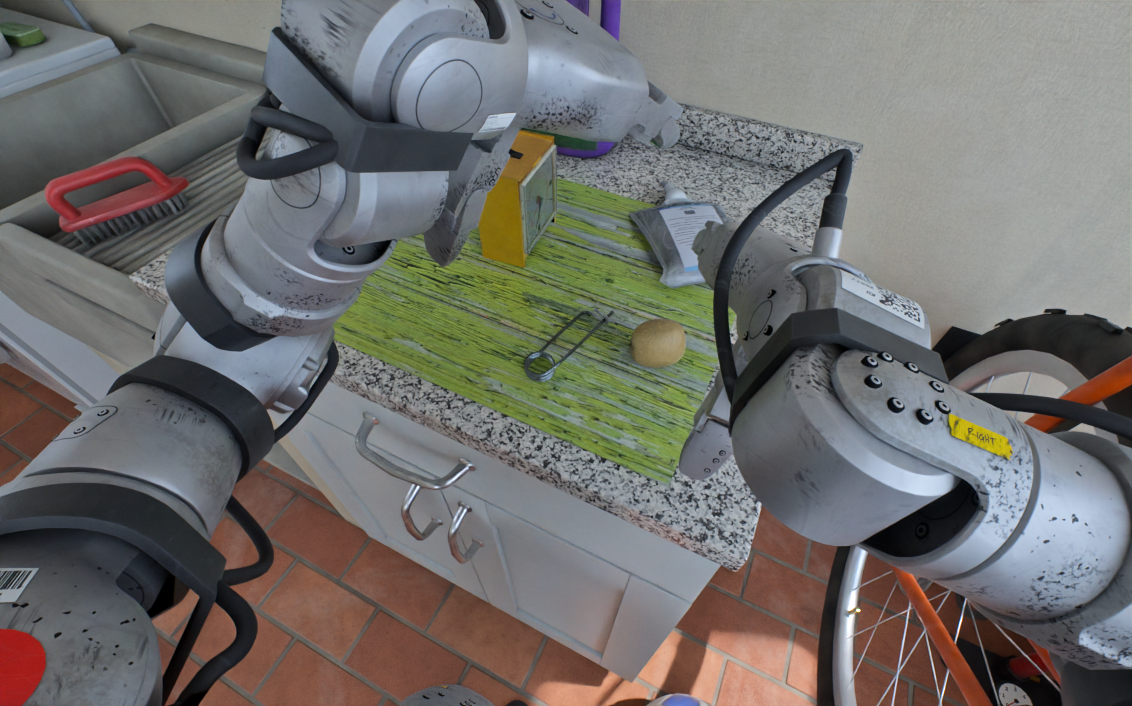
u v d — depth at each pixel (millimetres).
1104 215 588
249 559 1223
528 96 203
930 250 701
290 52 157
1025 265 661
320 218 183
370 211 180
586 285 538
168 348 238
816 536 158
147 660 141
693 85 688
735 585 1203
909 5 536
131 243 713
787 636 1136
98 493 164
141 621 146
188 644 176
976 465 137
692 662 1101
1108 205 580
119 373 1252
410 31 148
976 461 137
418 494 711
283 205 184
